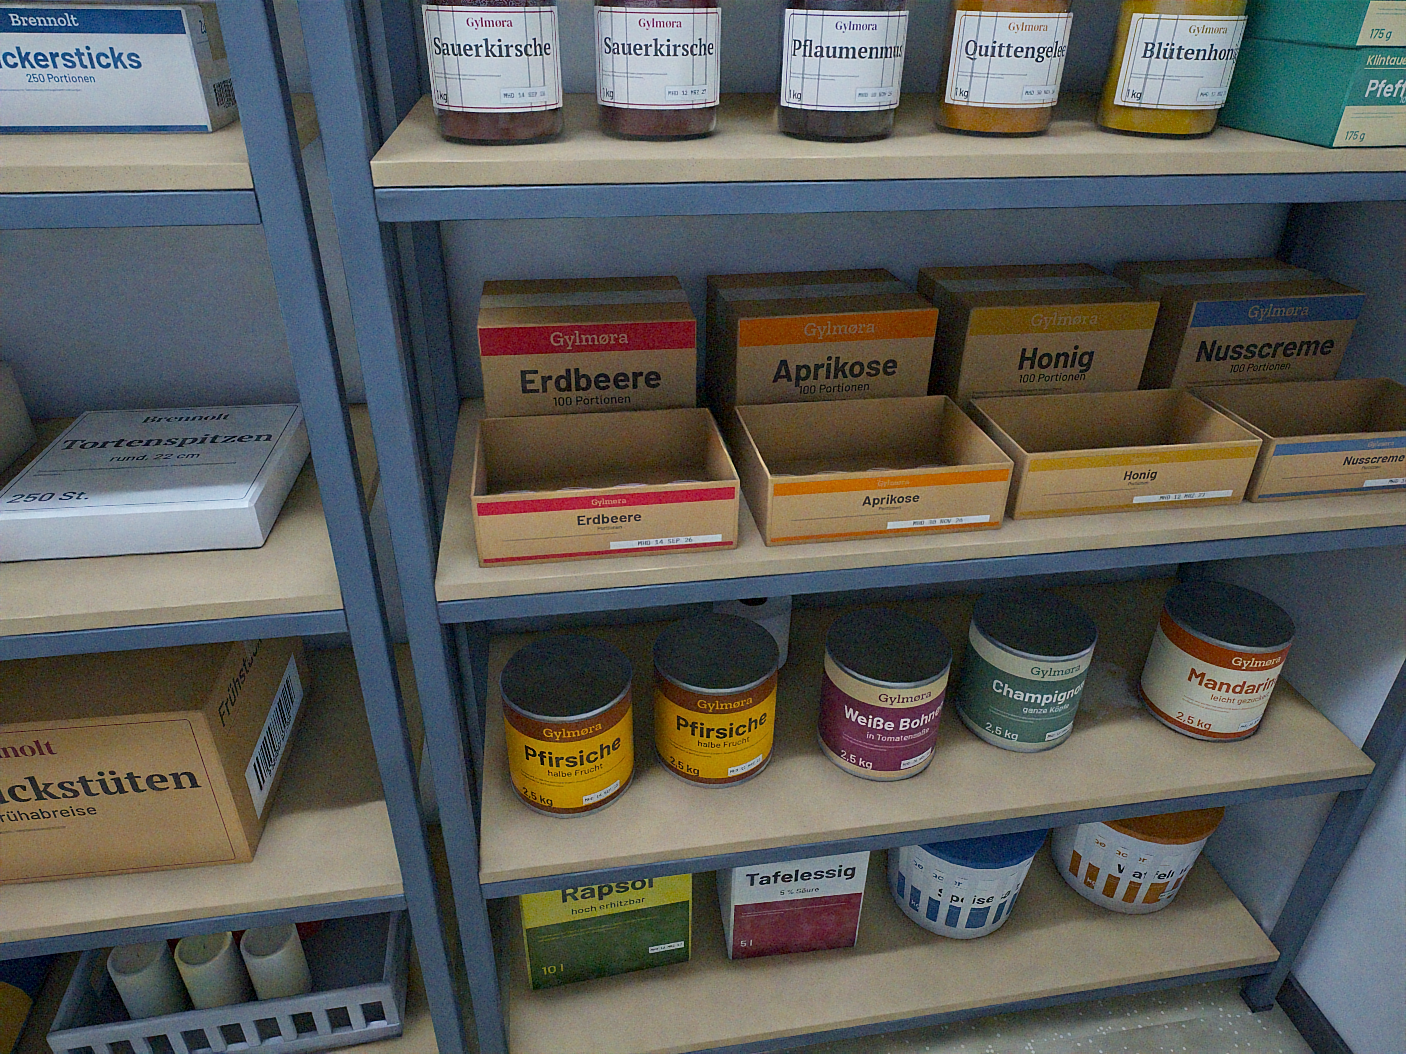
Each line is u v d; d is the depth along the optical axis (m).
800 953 1.380
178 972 1.258
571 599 0.874
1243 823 1.539
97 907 0.990
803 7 0.735
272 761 1.122
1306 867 1.332
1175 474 0.966
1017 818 1.139
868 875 1.502
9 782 0.945
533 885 1.056
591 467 1.025
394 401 0.753
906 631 1.172
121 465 0.929
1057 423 1.077
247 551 0.890
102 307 1.113
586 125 0.837
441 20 0.690
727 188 0.713
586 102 0.984
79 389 1.155
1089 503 0.966
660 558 0.890
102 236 1.076
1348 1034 1.354
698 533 0.889
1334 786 1.208
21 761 0.934
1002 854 1.306
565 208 0.701
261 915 1.010
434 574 0.854
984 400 1.047
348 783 1.146
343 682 1.308
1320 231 1.306
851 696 1.119
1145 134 0.842
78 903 0.994
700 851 1.076
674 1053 1.265
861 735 1.135
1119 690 1.319
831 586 0.916
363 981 1.310
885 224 1.218
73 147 0.696
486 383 1.004
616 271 1.191
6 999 1.234
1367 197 0.804
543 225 1.149
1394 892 1.260
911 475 0.896
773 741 1.221
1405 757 1.229
